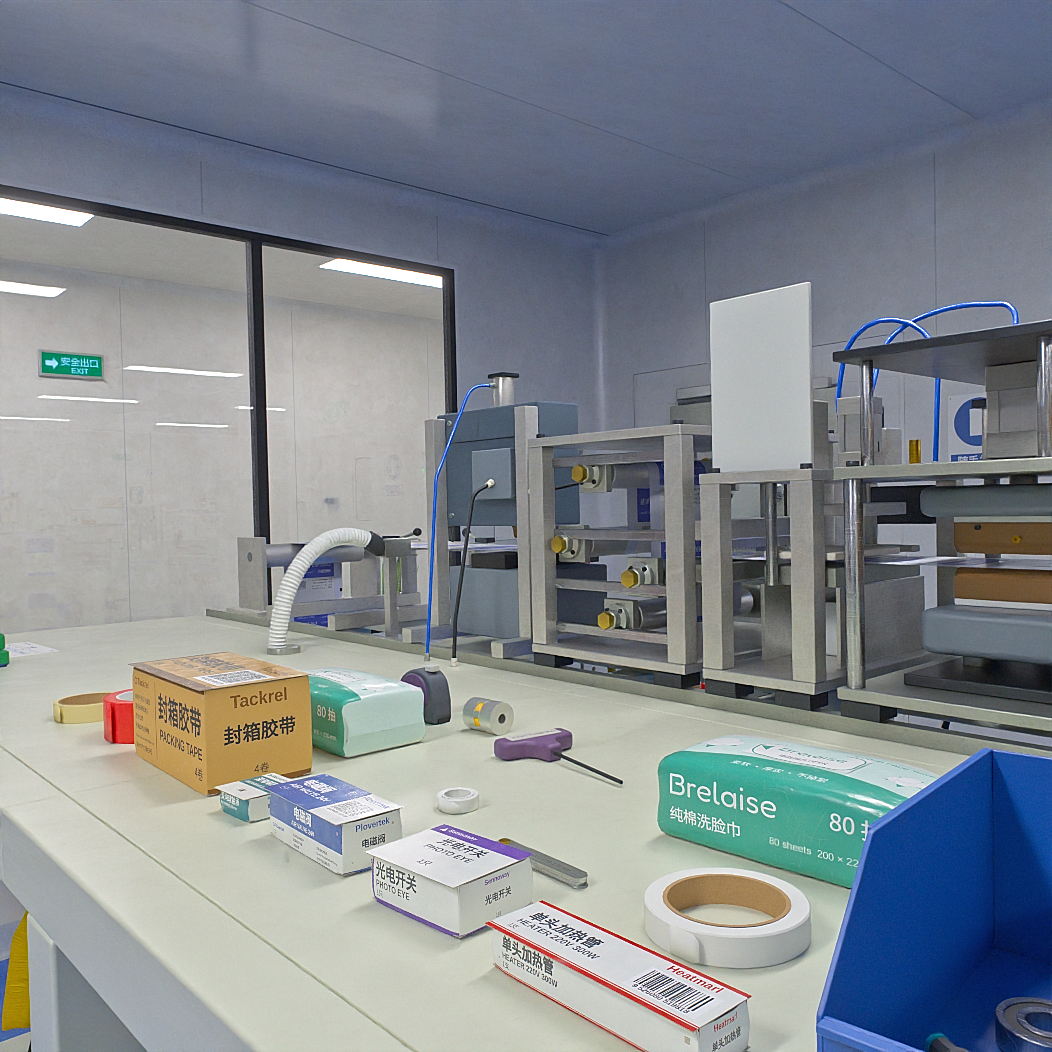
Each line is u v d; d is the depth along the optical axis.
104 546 5.651
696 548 1.602
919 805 0.474
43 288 5.423
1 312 5.278
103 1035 0.805
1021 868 0.555
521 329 4.800
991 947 0.563
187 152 3.643
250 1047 0.492
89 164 3.405
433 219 4.429
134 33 2.807
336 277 5.834
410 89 3.226
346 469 6.761
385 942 0.600
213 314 6.099
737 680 1.223
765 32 2.887
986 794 0.556
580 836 0.783
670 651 1.309
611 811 0.844
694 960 0.560
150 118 3.416
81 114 3.357
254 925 0.629
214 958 0.584
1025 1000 0.482
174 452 5.932
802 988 0.533
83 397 5.569
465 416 1.789
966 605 1.162
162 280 5.811
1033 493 1.044
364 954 0.585
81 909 0.709
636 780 0.936
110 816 0.862
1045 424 0.952
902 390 3.901
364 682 1.106
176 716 0.967
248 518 6.263
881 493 1.482
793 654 1.162
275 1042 0.491
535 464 1.507
